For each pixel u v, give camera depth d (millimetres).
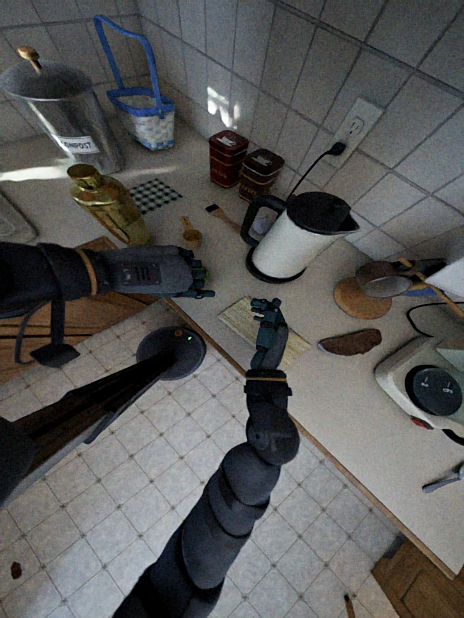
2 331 588
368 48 269
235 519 156
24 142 546
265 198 288
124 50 510
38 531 896
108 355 1185
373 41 262
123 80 558
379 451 360
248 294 447
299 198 272
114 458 1015
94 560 881
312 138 404
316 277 480
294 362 402
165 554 169
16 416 1038
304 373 396
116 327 1248
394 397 381
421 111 277
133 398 498
